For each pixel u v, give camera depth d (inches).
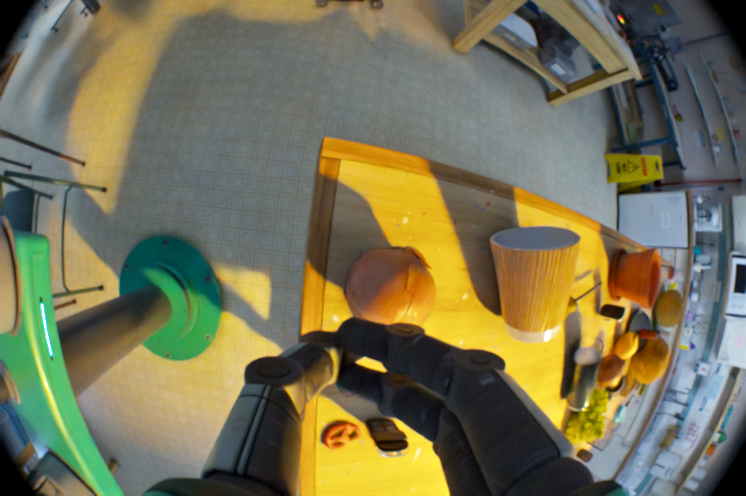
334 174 9.32
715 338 29.06
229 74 36.17
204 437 36.71
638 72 28.01
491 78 51.98
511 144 53.70
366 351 3.94
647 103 61.69
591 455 15.86
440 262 10.69
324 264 9.37
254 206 39.35
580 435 13.79
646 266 12.02
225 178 37.68
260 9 36.09
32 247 5.19
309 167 41.56
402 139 45.90
